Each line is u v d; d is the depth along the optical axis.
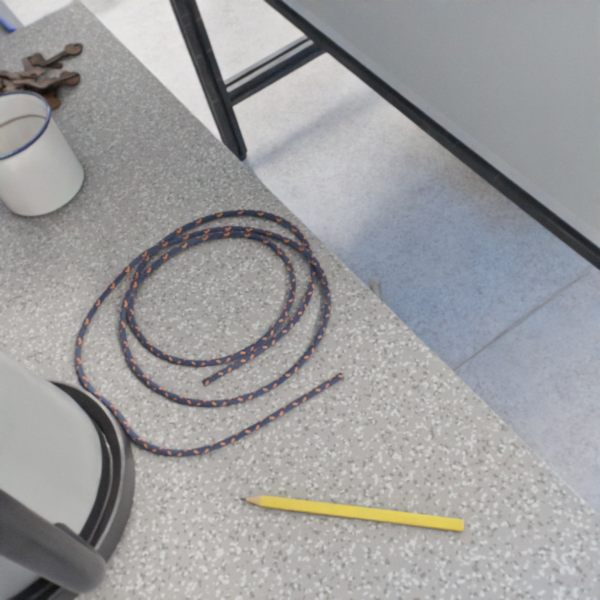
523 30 0.625
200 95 2.187
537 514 0.460
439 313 1.610
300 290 0.591
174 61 2.303
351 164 1.916
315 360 0.551
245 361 0.558
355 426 0.515
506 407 1.460
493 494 0.472
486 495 0.472
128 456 0.518
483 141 0.779
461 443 0.494
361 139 1.961
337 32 0.937
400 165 1.882
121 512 0.494
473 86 0.737
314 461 0.506
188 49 1.715
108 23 2.484
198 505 0.503
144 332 0.595
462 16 0.688
